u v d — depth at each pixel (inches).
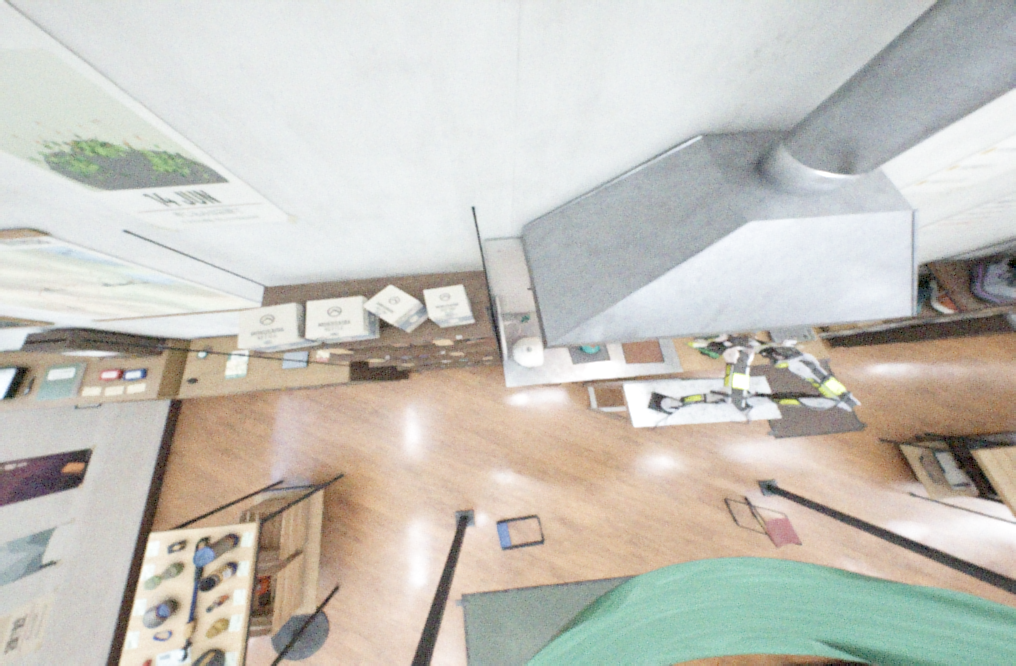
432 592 68.32
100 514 64.42
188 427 81.07
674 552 71.11
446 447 79.36
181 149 15.11
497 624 66.17
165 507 74.30
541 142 16.73
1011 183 25.65
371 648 64.82
